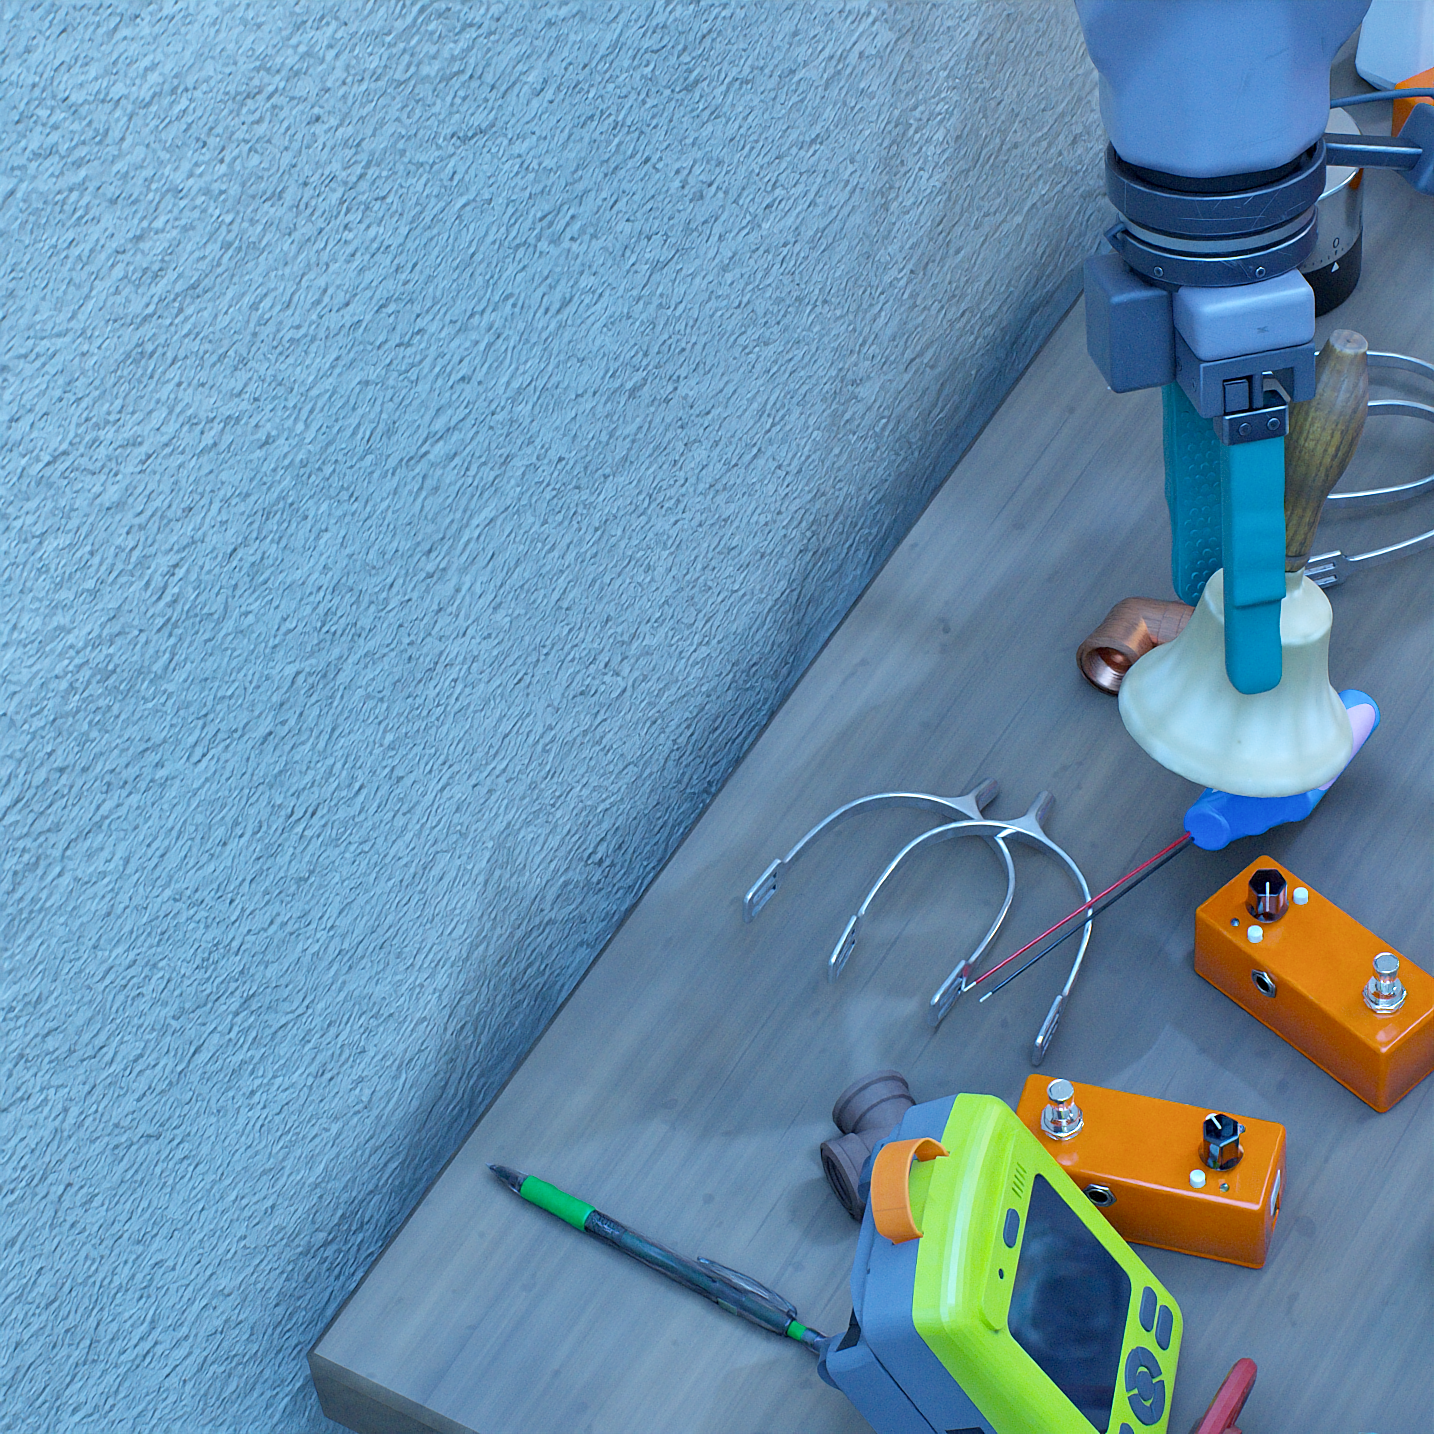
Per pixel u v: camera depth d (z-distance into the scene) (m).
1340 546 1.629
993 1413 1.294
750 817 1.565
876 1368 1.288
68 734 1.199
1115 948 1.509
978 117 1.635
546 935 1.537
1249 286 1.300
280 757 1.314
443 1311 1.432
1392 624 1.600
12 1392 1.300
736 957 1.522
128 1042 1.290
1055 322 1.785
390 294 1.276
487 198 1.310
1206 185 1.287
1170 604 1.582
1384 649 1.592
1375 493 1.629
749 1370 1.406
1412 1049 1.437
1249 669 1.371
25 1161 1.259
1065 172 1.736
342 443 1.281
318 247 1.230
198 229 1.170
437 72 1.256
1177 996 1.493
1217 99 1.263
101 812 1.230
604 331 1.412
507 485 1.388
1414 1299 1.401
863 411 1.633
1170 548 1.636
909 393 1.668
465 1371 1.415
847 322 1.590
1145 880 1.528
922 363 1.670
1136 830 1.544
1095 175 1.768
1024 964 1.508
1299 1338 1.395
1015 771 1.568
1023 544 1.644
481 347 1.339
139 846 1.256
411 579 1.351
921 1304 1.267
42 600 1.163
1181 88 1.263
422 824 1.417
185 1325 1.388
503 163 1.311
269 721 1.300
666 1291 1.429
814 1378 1.401
